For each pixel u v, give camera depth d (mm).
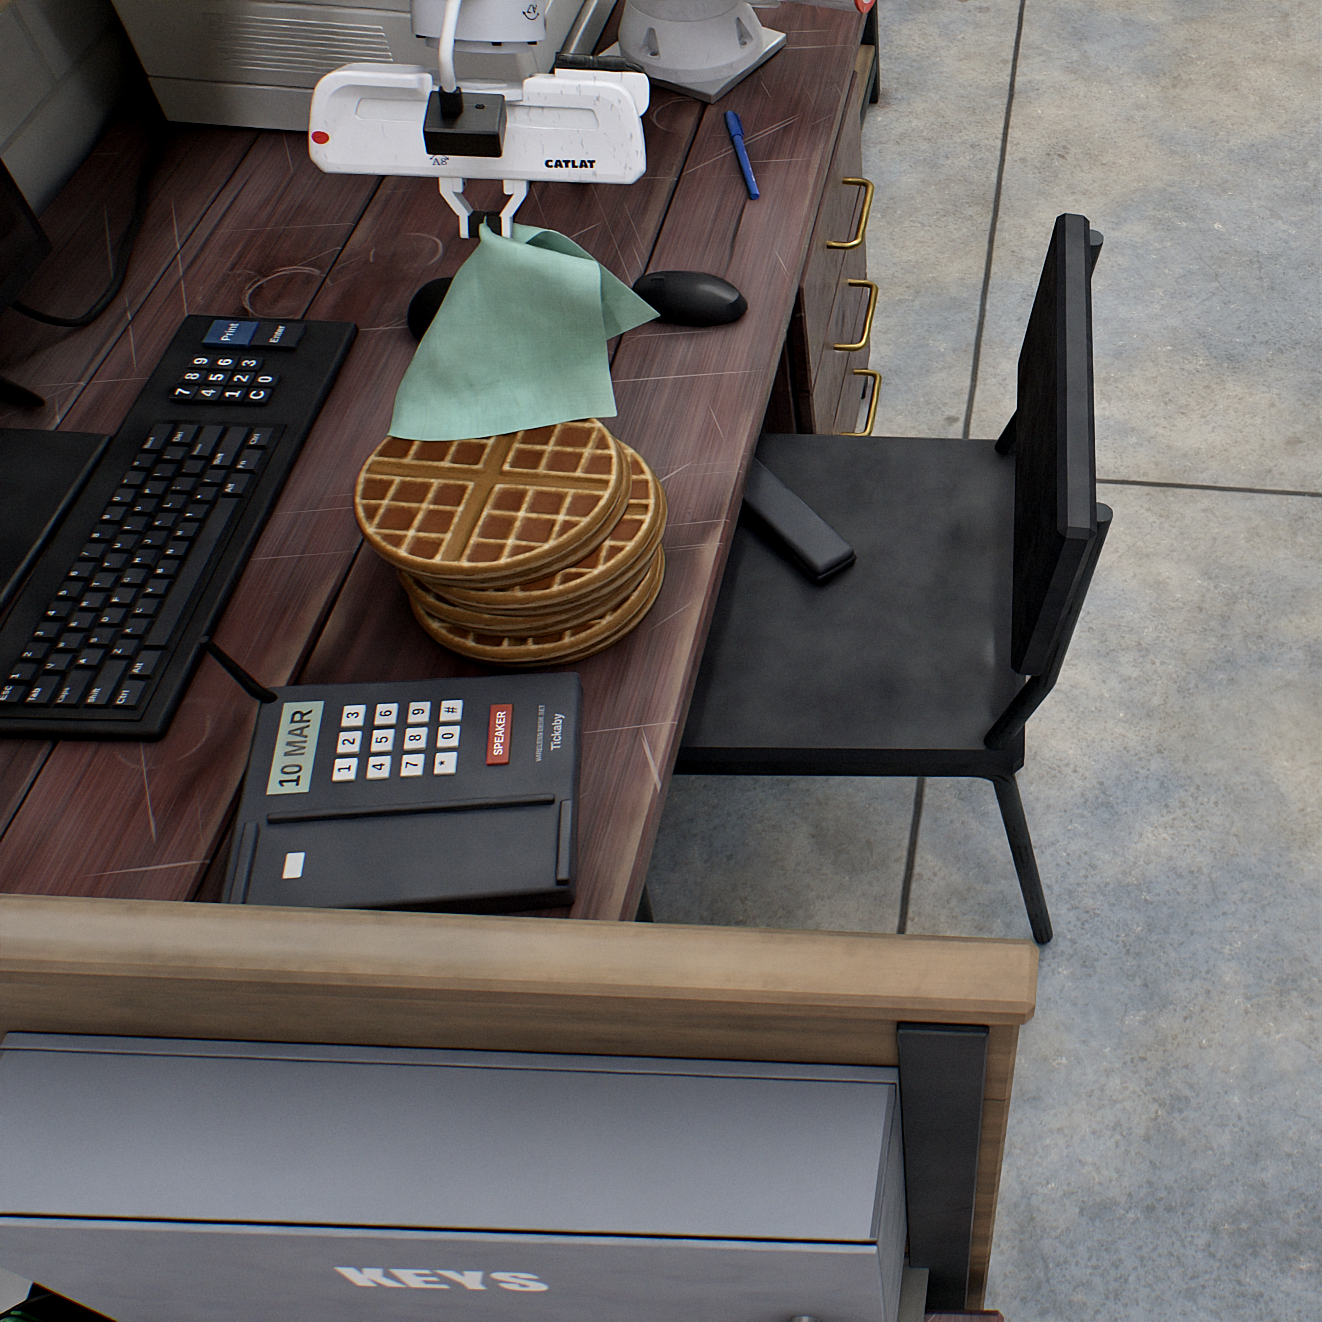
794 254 1526
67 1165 519
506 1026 539
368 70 1004
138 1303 603
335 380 1357
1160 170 2836
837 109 1701
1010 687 1490
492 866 1030
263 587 1203
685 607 1226
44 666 1121
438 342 1120
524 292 1093
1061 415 1267
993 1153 656
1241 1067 1721
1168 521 2258
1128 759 1978
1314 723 2041
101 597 1161
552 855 1044
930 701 1471
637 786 1115
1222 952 1811
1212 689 2063
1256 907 1854
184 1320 629
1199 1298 1557
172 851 1051
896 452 1684
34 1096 533
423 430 1140
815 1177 537
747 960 512
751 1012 514
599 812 1099
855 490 1642
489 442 1140
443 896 1010
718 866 1828
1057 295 1370
